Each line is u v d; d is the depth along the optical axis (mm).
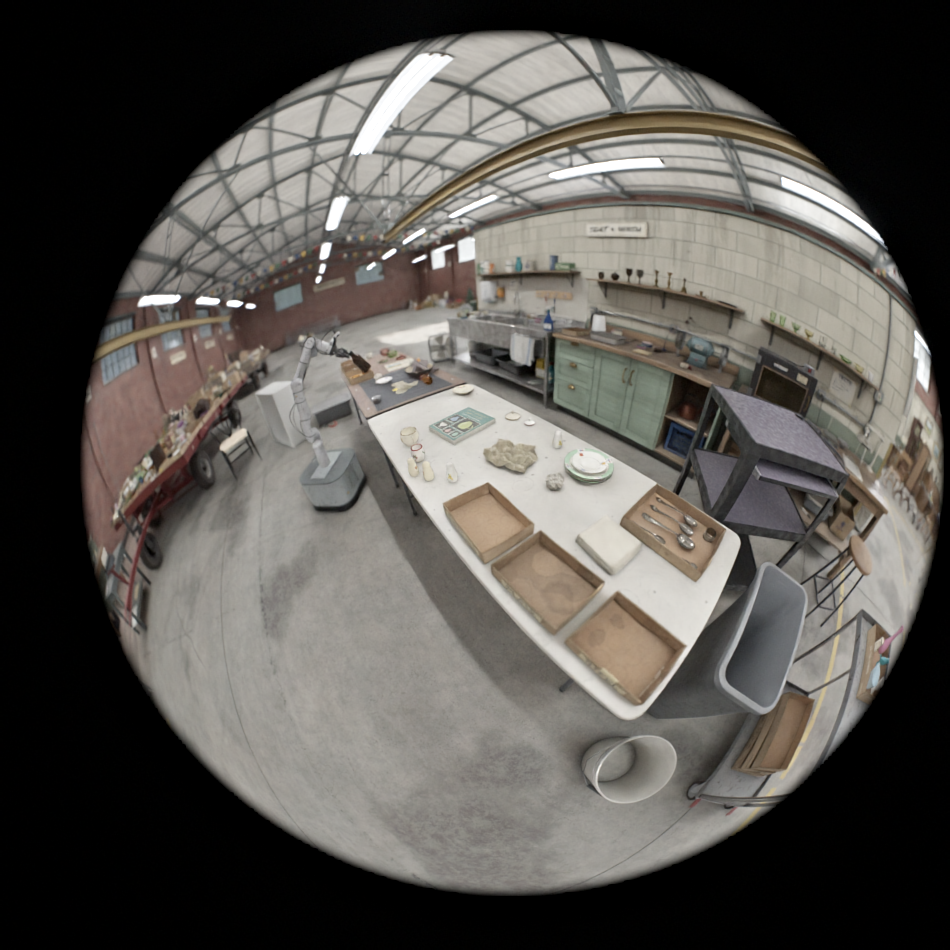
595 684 461
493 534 830
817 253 536
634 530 790
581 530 835
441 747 707
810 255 613
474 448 1212
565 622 554
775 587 578
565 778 570
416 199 8034
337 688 858
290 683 785
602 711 839
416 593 1387
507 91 1501
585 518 874
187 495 1900
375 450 2554
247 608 1070
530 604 596
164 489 1162
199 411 2028
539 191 6929
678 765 483
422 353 5586
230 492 2013
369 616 1240
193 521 1567
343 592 1340
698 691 465
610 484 999
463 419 1375
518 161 1109
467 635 1200
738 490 771
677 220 1424
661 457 2271
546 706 893
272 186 2204
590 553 749
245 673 692
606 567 706
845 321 623
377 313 18672
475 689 968
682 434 2223
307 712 681
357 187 5830
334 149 2476
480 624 1252
